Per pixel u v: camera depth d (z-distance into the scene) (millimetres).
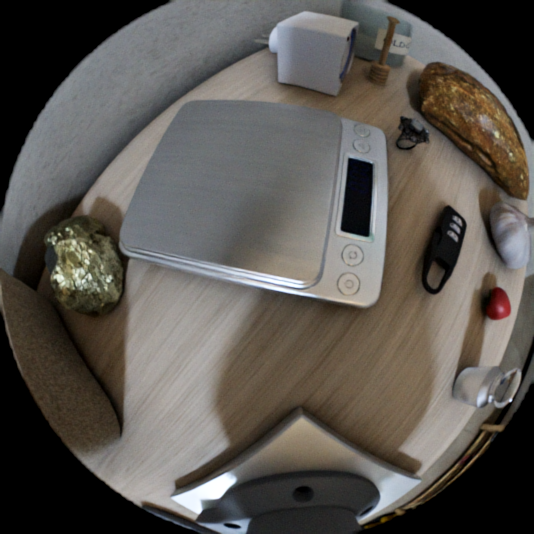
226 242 131
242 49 203
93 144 150
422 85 152
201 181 140
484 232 154
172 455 119
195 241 131
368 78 195
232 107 155
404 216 157
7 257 87
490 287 143
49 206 137
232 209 135
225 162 143
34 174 97
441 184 164
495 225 134
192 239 131
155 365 135
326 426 122
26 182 89
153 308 144
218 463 119
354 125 159
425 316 141
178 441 122
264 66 200
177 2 65
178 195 138
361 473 100
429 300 143
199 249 130
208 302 145
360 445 121
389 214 157
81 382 103
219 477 101
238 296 146
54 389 67
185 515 93
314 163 142
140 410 127
